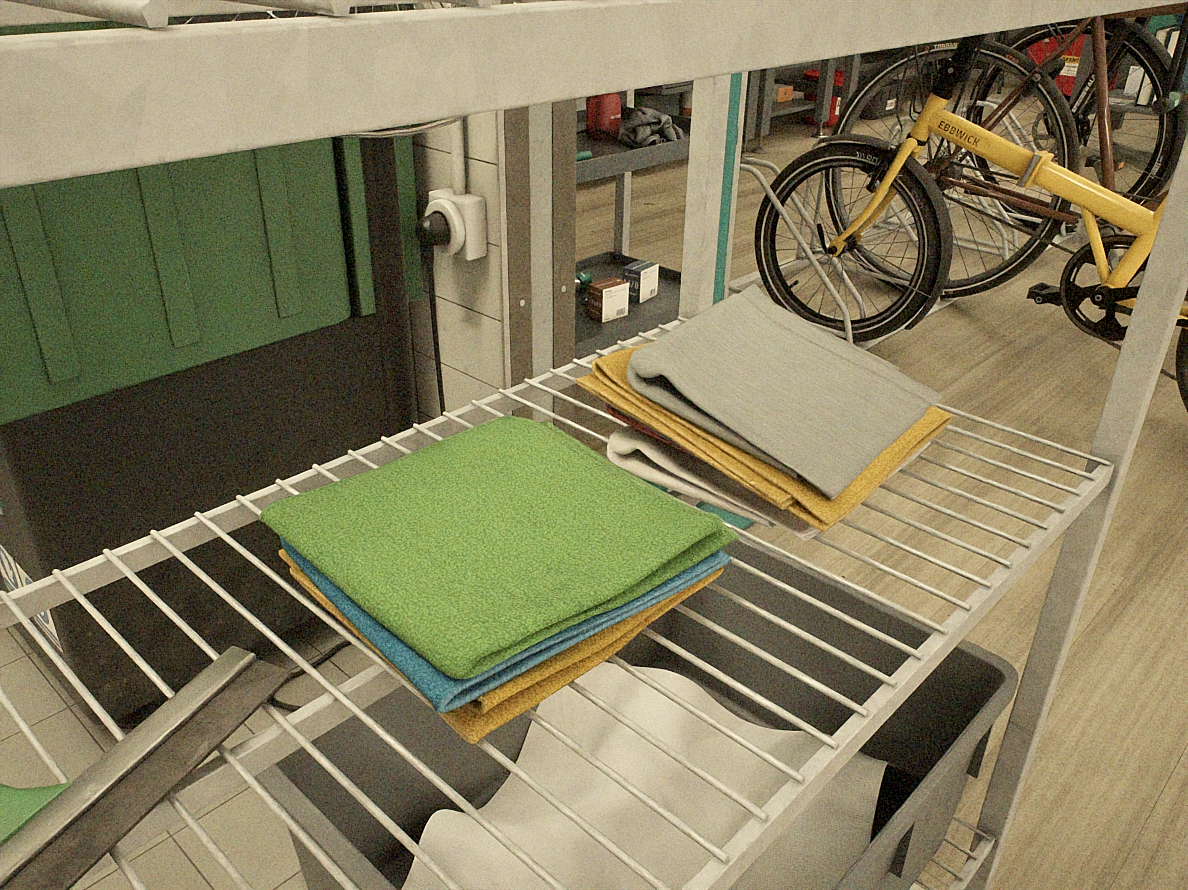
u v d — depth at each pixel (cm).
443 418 74.7
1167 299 64.1
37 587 55.4
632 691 94.3
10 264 91.8
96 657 116.1
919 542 170.0
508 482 58.0
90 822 39.9
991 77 335.5
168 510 116.4
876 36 26.0
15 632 144.6
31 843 38.4
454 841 79.9
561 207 124.4
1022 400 221.2
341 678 137.0
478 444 62.0
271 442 123.8
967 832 116.1
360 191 117.2
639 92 424.5
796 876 79.7
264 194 107.9
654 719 90.3
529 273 124.2
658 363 62.9
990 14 30.5
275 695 133.9
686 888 38.9
